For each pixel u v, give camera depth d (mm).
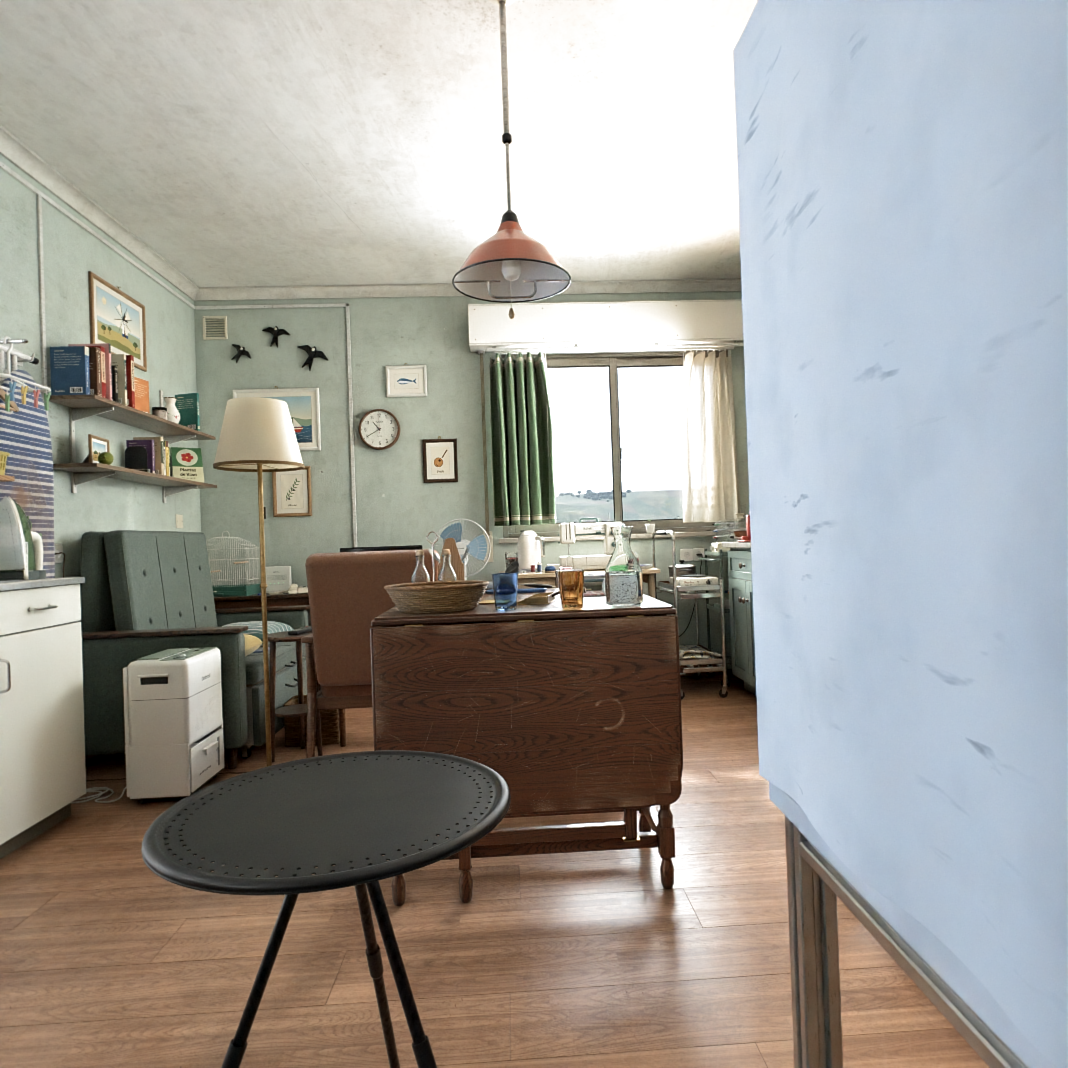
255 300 4534
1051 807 289
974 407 331
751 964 1535
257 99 2613
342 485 4551
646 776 1836
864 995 1421
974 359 329
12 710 2211
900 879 415
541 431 4570
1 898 1952
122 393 3295
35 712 2316
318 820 890
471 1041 1330
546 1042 1320
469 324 4438
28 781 2272
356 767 1097
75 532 3196
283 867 762
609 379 4728
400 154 3016
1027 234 292
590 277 4523
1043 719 292
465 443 4594
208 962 1615
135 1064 1301
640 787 1835
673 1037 1321
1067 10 271
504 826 2322
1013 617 307
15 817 2207
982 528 328
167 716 2630
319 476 4544
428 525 4576
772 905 1774
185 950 1666
